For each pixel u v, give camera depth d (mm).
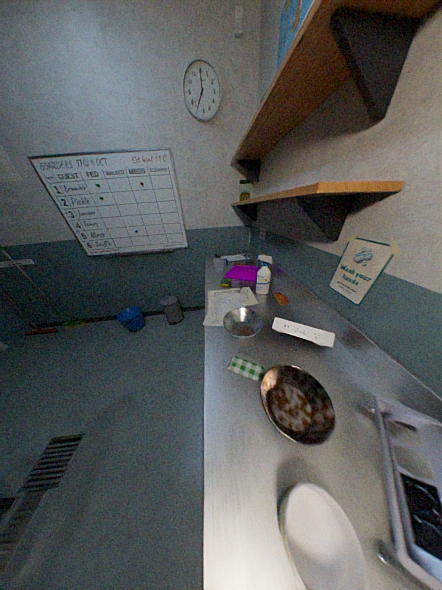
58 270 1570
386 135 336
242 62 913
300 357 491
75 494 755
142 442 939
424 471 262
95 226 1362
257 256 747
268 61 804
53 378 1347
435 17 231
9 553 599
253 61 915
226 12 790
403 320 351
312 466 281
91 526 668
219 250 1674
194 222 1467
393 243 352
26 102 885
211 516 238
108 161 1111
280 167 832
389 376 378
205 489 264
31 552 603
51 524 671
